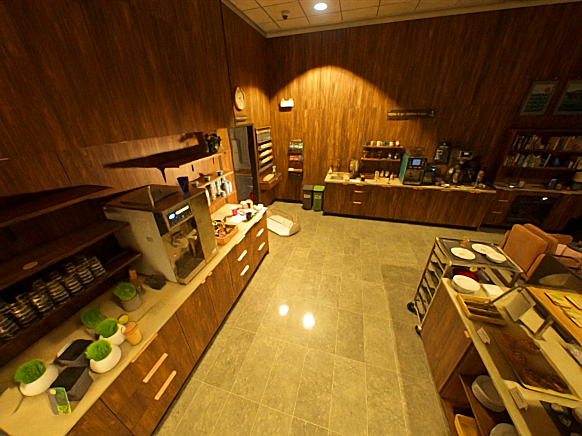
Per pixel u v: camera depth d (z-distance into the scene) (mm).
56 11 1084
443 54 3667
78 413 1059
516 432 1191
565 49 3222
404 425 1654
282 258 3637
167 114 1828
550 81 3415
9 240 1249
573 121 3552
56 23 1090
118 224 1642
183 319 1771
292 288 3008
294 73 4466
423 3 3212
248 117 3981
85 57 1228
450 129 4115
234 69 3355
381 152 4660
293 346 2256
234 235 2616
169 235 1729
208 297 2093
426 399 1801
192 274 1910
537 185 4020
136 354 1341
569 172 3865
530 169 4020
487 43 3449
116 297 1758
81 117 1245
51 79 1099
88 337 1437
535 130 3579
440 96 3936
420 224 4581
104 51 1318
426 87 3937
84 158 1573
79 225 1588
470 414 1611
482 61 3561
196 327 1956
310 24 3927
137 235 1732
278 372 2030
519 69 3472
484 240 3965
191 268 2032
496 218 4222
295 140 5079
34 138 1064
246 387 1922
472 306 1602
